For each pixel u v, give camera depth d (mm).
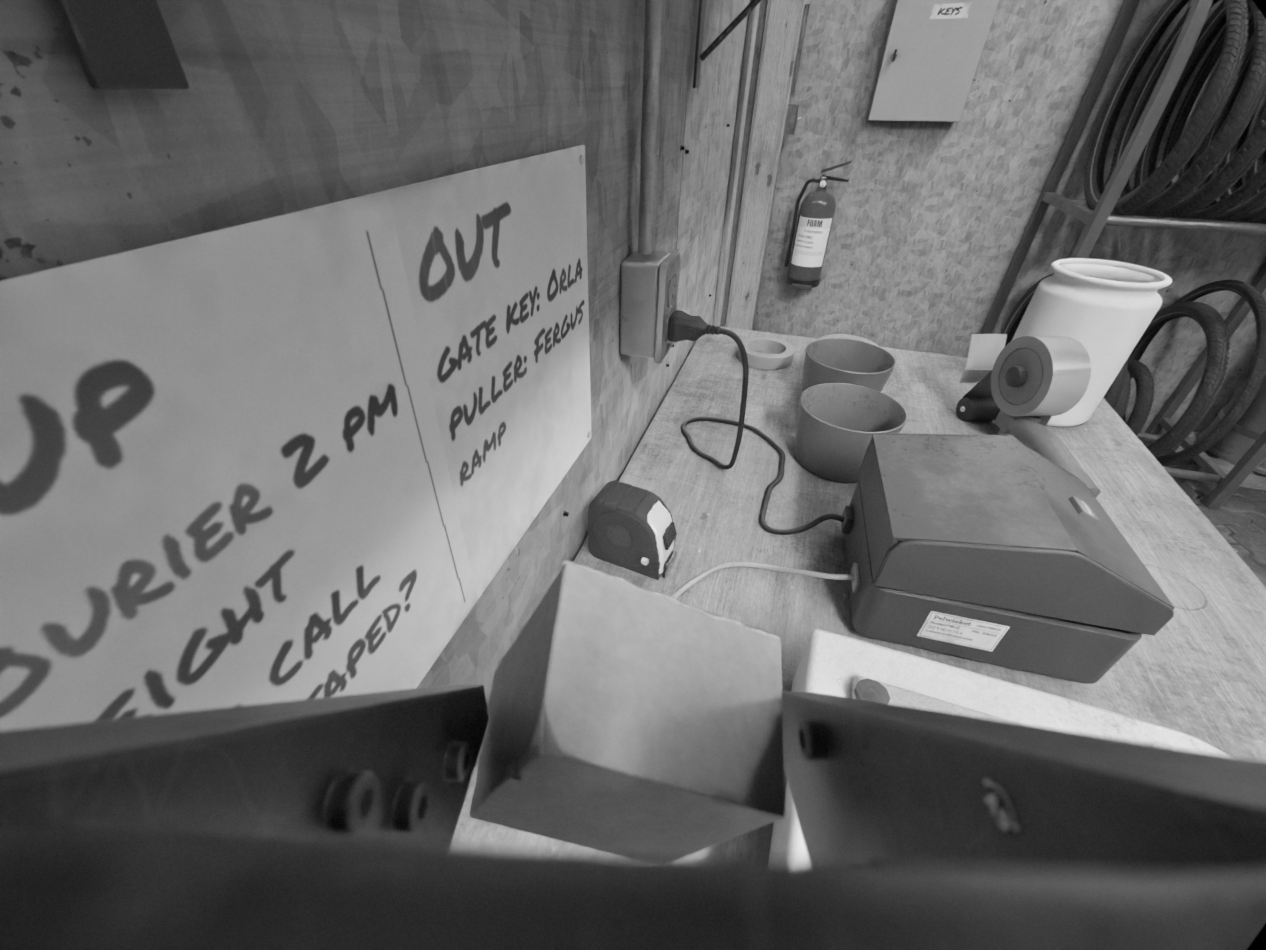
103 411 139
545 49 328
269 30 169
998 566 397
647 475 700
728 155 1040
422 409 271
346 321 212
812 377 805
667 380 905
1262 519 1928
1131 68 1729
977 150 2049
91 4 120
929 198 2186
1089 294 699
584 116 399
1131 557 415
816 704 82
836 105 2117
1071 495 458
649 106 472
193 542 170
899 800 56
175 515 163
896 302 2451
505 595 440
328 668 242
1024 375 681
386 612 276
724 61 833
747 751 89
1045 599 402
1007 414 729
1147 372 1917
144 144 144
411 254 240
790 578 553
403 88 226
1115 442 759
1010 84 1916
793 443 761
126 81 129
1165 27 1637
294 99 181
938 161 2108
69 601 140
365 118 211
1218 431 1717
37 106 122
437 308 266
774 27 1852
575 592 94
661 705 88
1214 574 552
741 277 2377
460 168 274
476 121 278
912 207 2224
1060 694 444
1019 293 2266
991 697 353
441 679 364
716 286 1234
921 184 2169
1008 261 2216
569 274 411
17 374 122
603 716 83
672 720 87
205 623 179
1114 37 1740
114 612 151
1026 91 1912
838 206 2313
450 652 369
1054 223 2095
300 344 194
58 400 130
